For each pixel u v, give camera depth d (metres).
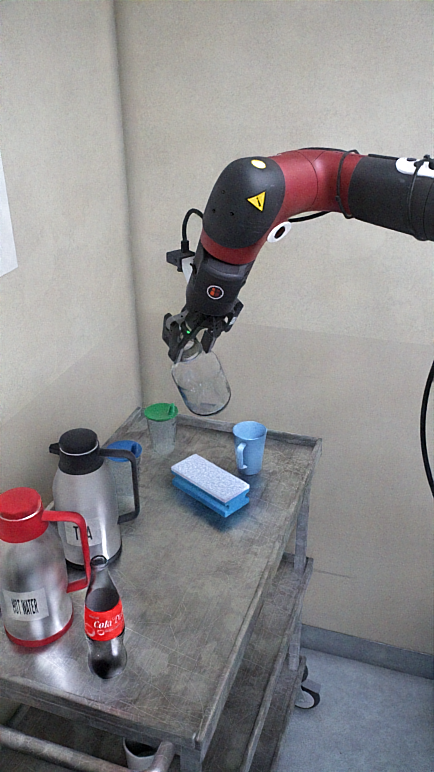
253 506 1.400
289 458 1.551
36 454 1.433
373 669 2.098
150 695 1.011
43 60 1.260
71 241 1.446
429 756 1.849
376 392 1.693
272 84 1.447
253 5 1.390
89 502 1.172
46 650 1.086
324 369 1.710
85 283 1.529
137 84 1.536
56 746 0.944
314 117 1.450
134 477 1.198
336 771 1.815
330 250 1.568
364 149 1.447
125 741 1.247
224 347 1.772
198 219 1.636
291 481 1.474
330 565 1.989
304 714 1.965
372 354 1.651
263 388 1.791
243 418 1.853
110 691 1.018
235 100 1.485
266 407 1.814
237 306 1.069
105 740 1.340
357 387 1.703
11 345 1.291
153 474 1.502
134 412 1.696
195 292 0.982
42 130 1.289
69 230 1.432
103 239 1.581
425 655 2.024
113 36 1.493
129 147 1.609
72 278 1.472
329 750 1.867
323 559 1.987
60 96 1.330
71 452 1.148
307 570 1.714
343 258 1.567
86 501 1.169
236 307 1.070
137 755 1.305
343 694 2.021
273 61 1.426
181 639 1.102
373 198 0.873
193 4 1.425
